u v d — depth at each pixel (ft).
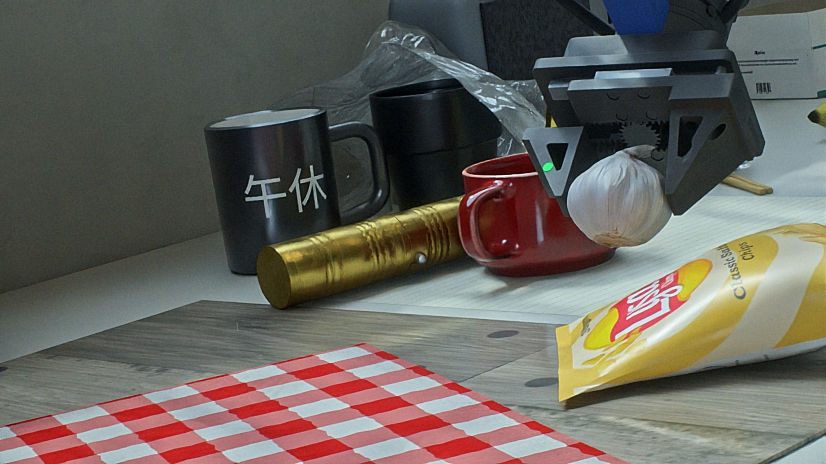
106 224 4.702
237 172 4.208
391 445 2.782
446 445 2.744
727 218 4.145
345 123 4.342
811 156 4.779
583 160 3.388
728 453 2.541
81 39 4.641
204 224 4.908
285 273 3.785
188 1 4.858
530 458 2.628
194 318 3.864
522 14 5.031
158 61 4.798
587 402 2.873
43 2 4.565
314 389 3.159
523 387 3.007
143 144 4.773
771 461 2.505
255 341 3.585
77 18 4.631
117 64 4.714
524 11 5.037
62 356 3.689
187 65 4.860
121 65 4.722
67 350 3.735
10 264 4.519
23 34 4.529
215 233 4.892
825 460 2.482
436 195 4.377
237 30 4.968
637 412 2.786
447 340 3.382
